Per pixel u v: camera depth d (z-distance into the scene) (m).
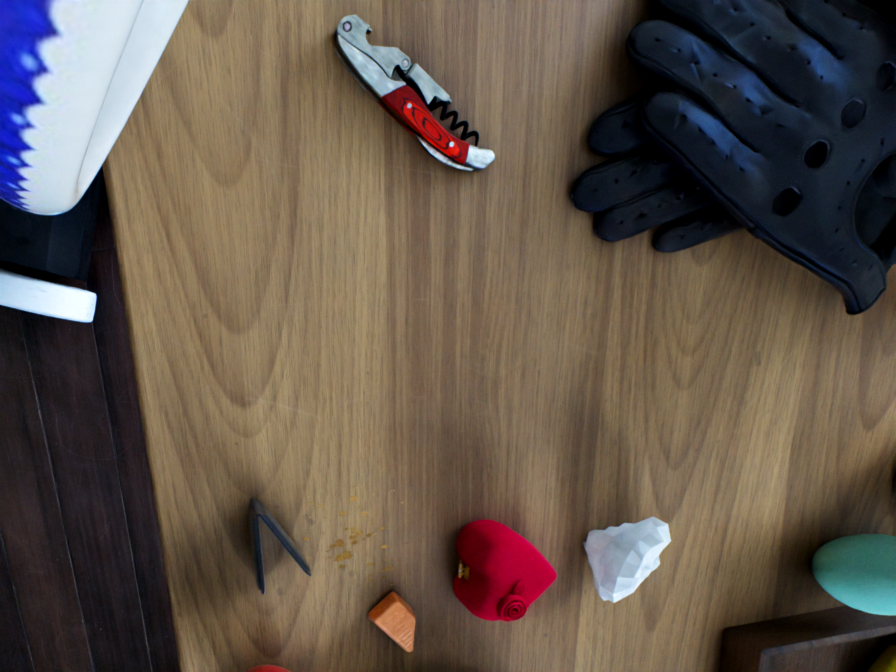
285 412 0.386
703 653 0.479
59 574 1.222
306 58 0.325
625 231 0.360
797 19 0.316
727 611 0.468
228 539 0.411
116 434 1.141
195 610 0.426
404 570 0.430
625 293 0.381
